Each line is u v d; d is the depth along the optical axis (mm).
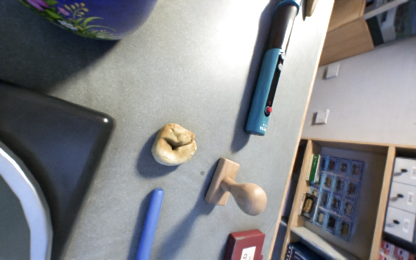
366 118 1133
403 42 1099
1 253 69
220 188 179
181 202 171
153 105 148
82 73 117
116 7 72
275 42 203
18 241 71
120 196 138
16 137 76
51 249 87
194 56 167
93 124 92
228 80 195
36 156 80
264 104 196
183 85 163
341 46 1289
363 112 1160
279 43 201
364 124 1131
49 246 79
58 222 87
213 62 181
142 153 145
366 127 1116
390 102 1053
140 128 143
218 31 182
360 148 1033
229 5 188
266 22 227
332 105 1361
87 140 91
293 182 1285
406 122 962
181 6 156
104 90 126
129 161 140
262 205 131
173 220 167
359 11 1050
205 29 172
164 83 152
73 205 91
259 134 201
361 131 1133
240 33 201
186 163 171
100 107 125
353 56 1348
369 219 952
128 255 145
